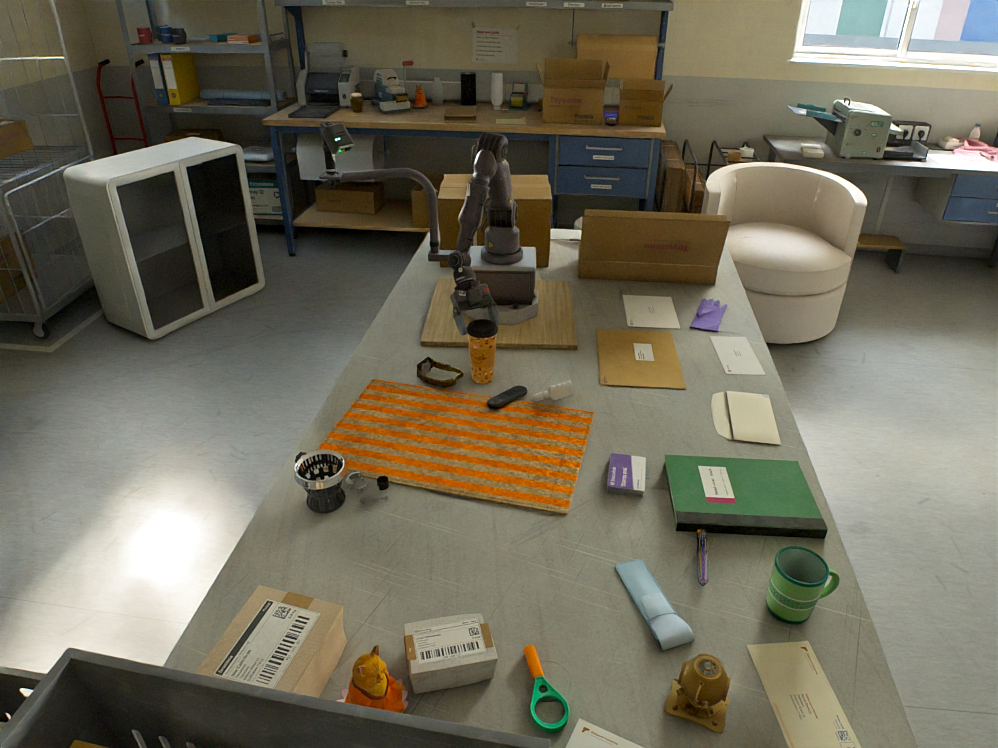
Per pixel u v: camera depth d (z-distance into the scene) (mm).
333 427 1719
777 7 4187
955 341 3742
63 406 3169
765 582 1303
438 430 1704
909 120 4408
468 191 1797
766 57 4339
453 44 4548
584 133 4011
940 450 2918
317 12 4551
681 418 1759
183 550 2417
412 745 785
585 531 1419
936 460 2860
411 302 2320
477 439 1674
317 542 1388
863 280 4428
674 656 1166
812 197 3813
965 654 2058
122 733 909
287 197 4524
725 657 1164
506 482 1541
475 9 4421
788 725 1056
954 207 4046
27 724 770
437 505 1483
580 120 4099
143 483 2718
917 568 2355
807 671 1137
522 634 1204
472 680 1117
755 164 3890
